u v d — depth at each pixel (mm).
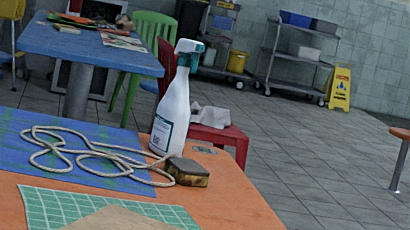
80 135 1596
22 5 5789
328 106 8609
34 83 5997
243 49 8878
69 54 2903
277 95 8750
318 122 7431
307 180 4857
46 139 1511
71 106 3278
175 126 1567
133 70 2966
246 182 1551
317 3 8916
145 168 1452
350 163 5741
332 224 3969
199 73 8847
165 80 3533
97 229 1074
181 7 8067
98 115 5359
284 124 6836
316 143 6257
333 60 8510
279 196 4305
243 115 6805
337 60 9130
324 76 9146
